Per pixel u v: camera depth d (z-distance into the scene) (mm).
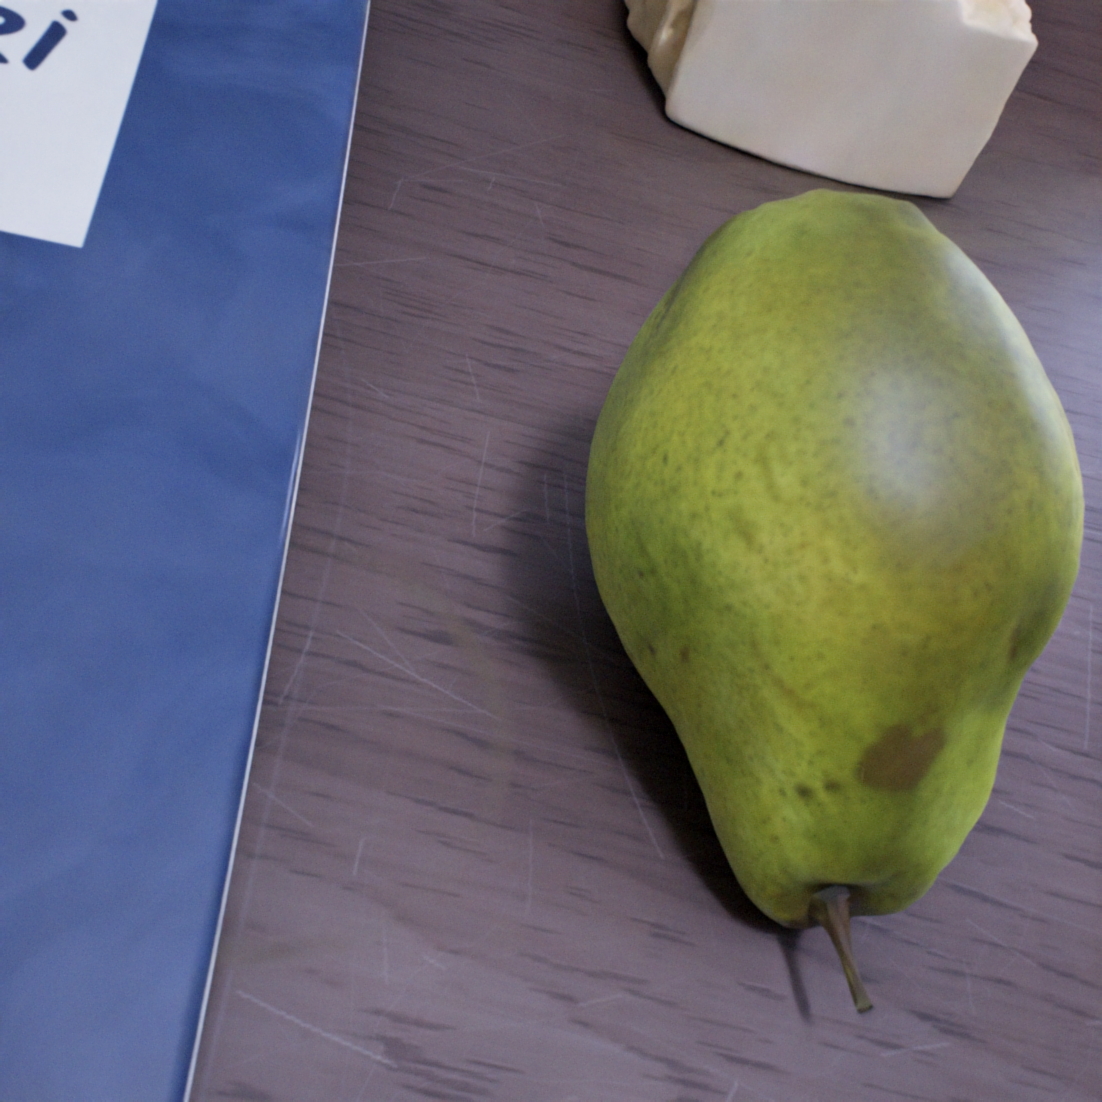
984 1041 180
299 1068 157
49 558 159
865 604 147
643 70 303
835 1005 178
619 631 181
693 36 279
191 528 166
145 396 177
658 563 162
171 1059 130
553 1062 164
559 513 218
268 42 230
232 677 155
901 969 184
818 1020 176
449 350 234
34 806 141
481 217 258
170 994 133
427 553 206
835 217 159
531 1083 162
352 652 192
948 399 147
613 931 176
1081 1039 184
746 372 152
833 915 170
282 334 190
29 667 150
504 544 211
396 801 180
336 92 227
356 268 241
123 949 135
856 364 147
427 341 234
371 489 211
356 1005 163
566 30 305
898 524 144
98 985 132
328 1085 157
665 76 293
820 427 146
